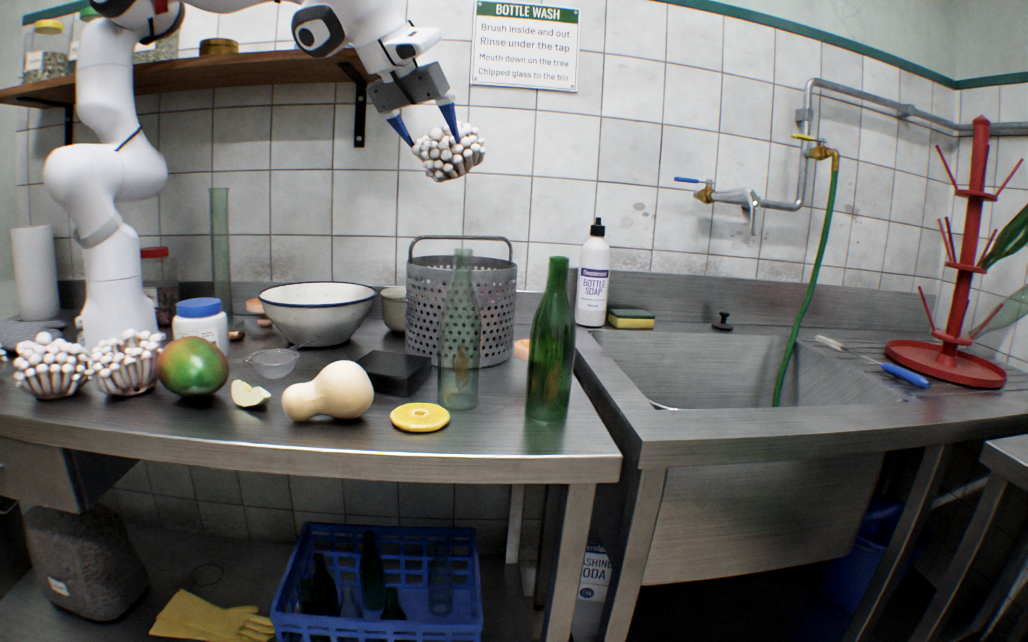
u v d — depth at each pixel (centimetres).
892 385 80.6
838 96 109.5
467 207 112.2
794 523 75.7
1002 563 89.3
